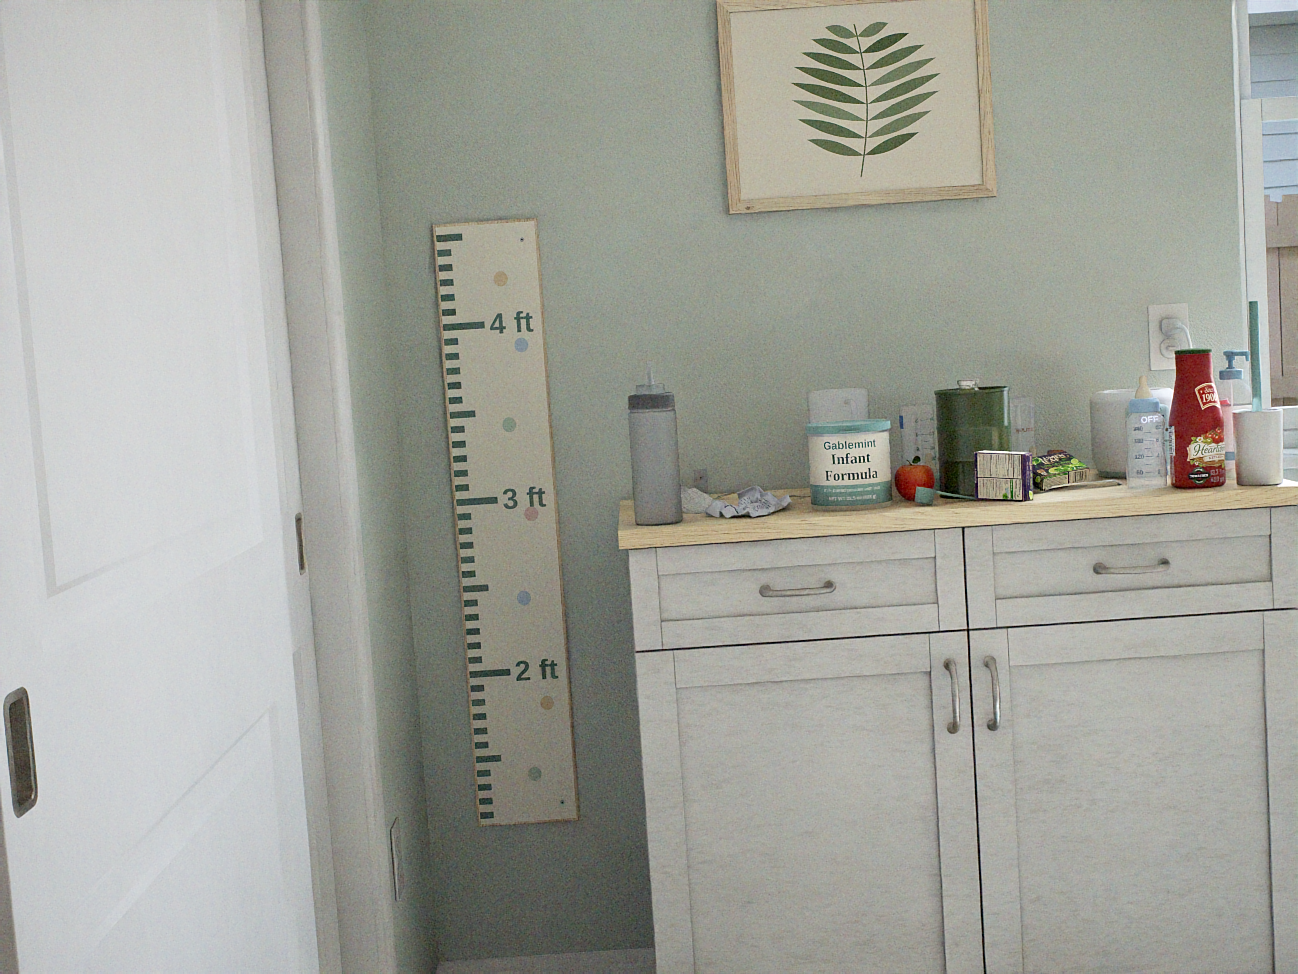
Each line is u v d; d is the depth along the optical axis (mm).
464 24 2872
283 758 1935
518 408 2917
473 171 2893
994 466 2520
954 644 2503
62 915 1200
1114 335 2922
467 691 2973
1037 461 2662
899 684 2516
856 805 2532
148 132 1559
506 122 2886
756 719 2519
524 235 2891
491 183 2895
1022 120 2889
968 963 2546
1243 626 2503
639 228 2903
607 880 3004
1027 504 2469
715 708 2518
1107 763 2527
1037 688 2517
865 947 2551
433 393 2927
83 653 1281
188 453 1624
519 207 2899
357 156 2694
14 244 1212
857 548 2490
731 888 2542
